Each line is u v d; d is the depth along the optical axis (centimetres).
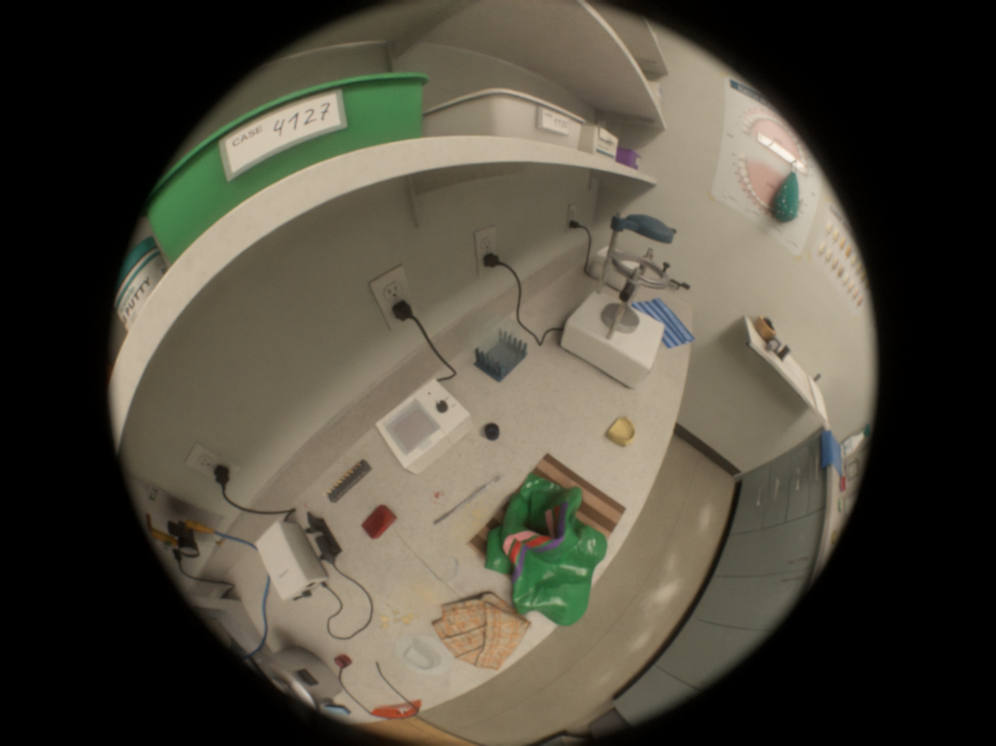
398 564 29.6
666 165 44.4
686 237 59.0
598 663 38.3
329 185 5.6
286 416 29.3
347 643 15.0
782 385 47.7
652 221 40.0
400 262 34.3
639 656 33.4
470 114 12.0
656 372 53.7
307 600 19.7
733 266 49.4
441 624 21.6
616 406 48.4
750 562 31.3
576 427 46.1
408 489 39.1
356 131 6.3
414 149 7.1
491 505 37.3
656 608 54.8
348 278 28.5
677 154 37.8
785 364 37.3
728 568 43.2
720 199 37.5
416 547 32.0
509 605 24.6
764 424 62.7
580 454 42.3
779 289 35.2
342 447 42.2
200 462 13.5
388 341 41.7
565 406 49.4
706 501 88.9
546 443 44.4
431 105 17.8
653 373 53.6
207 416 15.1
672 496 97.6
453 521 35.4
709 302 66.9
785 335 39.8
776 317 41.3
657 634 41.3
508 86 20.7
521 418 48.2
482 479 40.4
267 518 28.1
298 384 29.4
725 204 37.2
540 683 34.1
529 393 52.0
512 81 19.9
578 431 45.5
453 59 11.4
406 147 6.7
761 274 40.0
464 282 49.4
